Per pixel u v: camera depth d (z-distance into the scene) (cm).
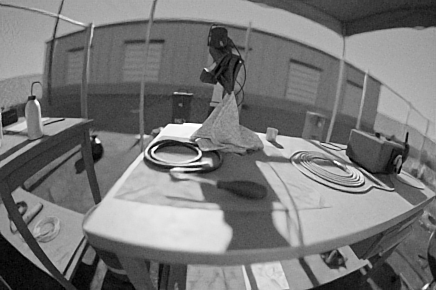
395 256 71.2
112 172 161.0
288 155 56.7
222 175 37.9
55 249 48.1
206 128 55.2
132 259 24.7
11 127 41.8
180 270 64.6
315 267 68.2
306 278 62.3
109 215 20.7
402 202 29.5
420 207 28.3
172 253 18.4
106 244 17.6
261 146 53.9
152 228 20.7
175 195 28.7
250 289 58.4
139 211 23.3
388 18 76.4
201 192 30.7
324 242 20.9
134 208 23.6
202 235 21.2
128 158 198.1
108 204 22.8
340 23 146.1
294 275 64.9
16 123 49.8
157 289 63.9
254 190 29.0
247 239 21.4
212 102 87.2
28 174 30.7
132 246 17.7
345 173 47.0
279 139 76.1
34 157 33.3
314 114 155.4
